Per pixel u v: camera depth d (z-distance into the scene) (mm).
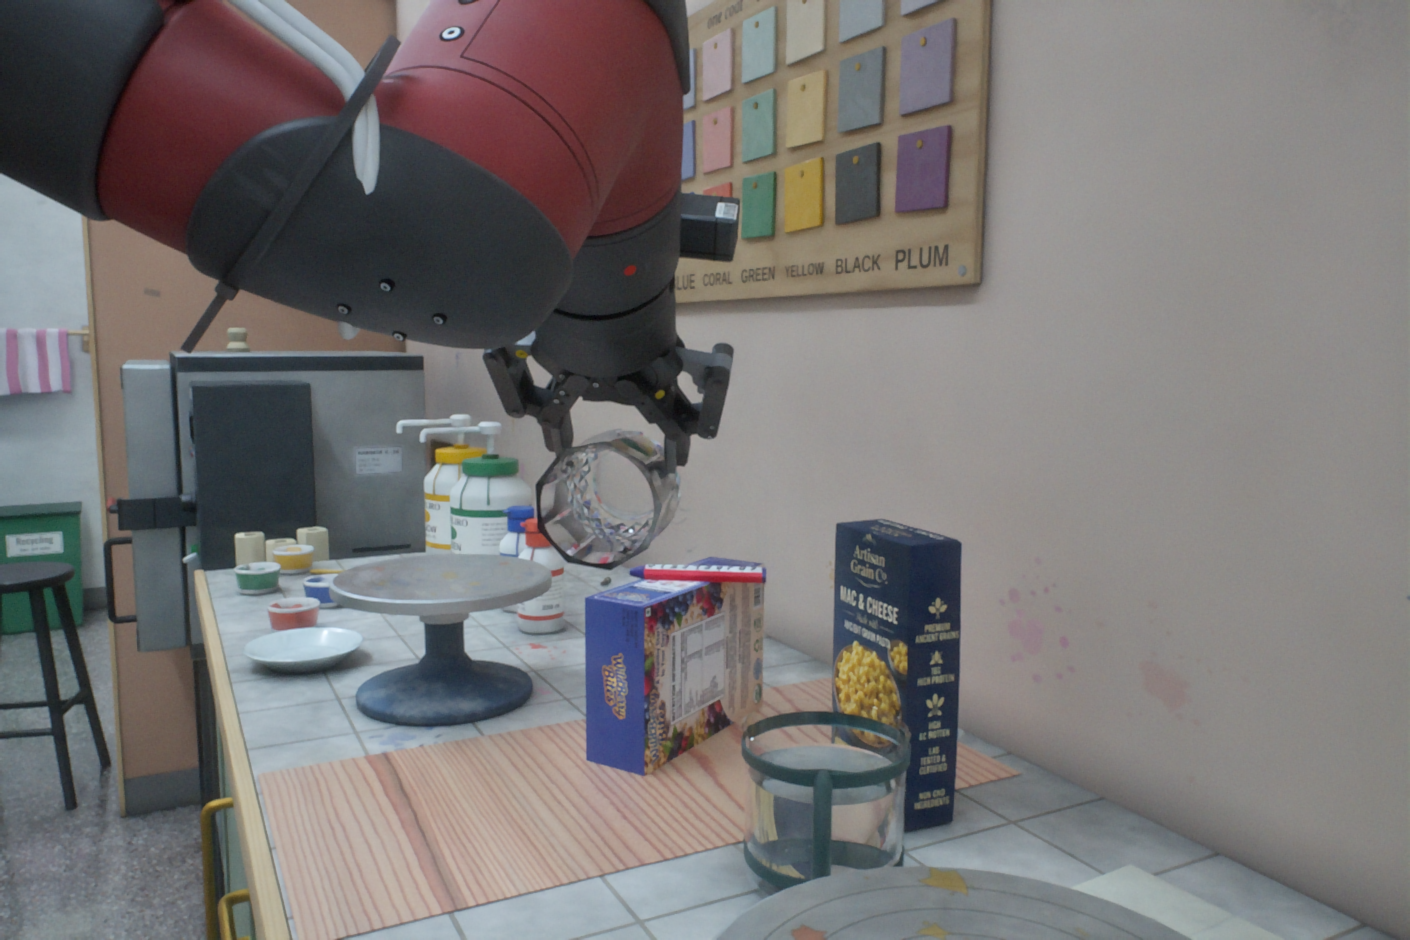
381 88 311
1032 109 855
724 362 573
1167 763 772
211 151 289
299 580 1551
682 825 770
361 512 2205
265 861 717
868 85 1016
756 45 1194
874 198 1017
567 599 1444
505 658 1176
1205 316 725
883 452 1053
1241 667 714
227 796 1559
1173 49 736
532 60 337
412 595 949
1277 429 683
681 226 518
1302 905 668
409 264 313
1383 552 628
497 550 1486
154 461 2040
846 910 428
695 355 575
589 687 878
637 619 844
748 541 1304
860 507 1092
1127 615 797
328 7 2803
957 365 950
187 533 2059
